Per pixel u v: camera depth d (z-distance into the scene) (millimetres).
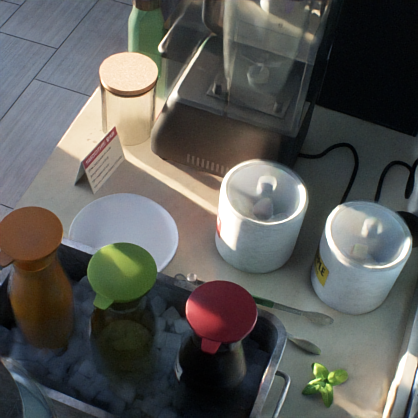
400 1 1207
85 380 1052
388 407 1035
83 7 3112
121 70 1265
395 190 1333
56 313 968
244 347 1100
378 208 1134
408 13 1219
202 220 1257
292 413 1053
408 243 1092
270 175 1185
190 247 1221
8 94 2752
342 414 1057
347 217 1150
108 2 3146
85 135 1358
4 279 1034
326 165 1357
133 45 1526
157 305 1104
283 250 1159
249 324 827
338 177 1342
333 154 1376
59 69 2857
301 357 1111
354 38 1299
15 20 3030
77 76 2838
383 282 1087
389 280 1092
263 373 1044
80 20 3055
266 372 977
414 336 1073
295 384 1082
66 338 1036
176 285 1051
